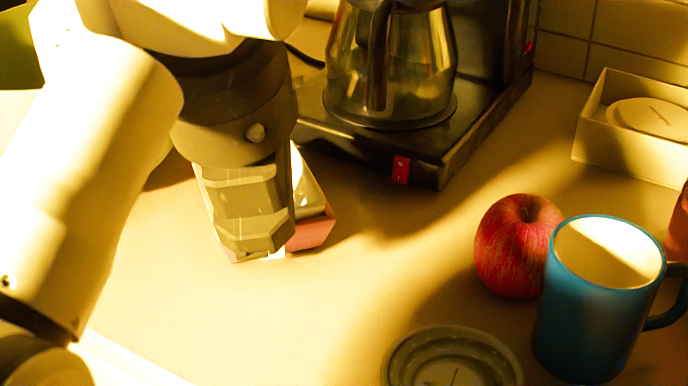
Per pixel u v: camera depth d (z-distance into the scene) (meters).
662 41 0.809
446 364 0.493
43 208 0.284
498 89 0.772
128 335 0.524
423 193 0.682
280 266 0.593
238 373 0.496
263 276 0.583
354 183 0.695
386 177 0.704
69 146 0.301
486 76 0.781
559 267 0.450
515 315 0.545
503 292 0.551
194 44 0.390
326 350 0.516
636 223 0.641
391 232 0.632
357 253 0.608
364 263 0.597
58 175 0.294
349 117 0.711
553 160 0.732
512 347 0.517
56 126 0.304
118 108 0.316
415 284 0.576
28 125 0.310
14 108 0.545
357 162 0.702
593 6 0.835
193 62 0.404
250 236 0.492
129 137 0.318
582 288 0.438
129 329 0.529
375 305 0.555
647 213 0.654
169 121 0.345
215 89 0.408
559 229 0.481
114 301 0.554
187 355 0.509
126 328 0.530
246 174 0.474
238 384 0.488
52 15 0.344
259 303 0.556
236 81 0.409
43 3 0.351
